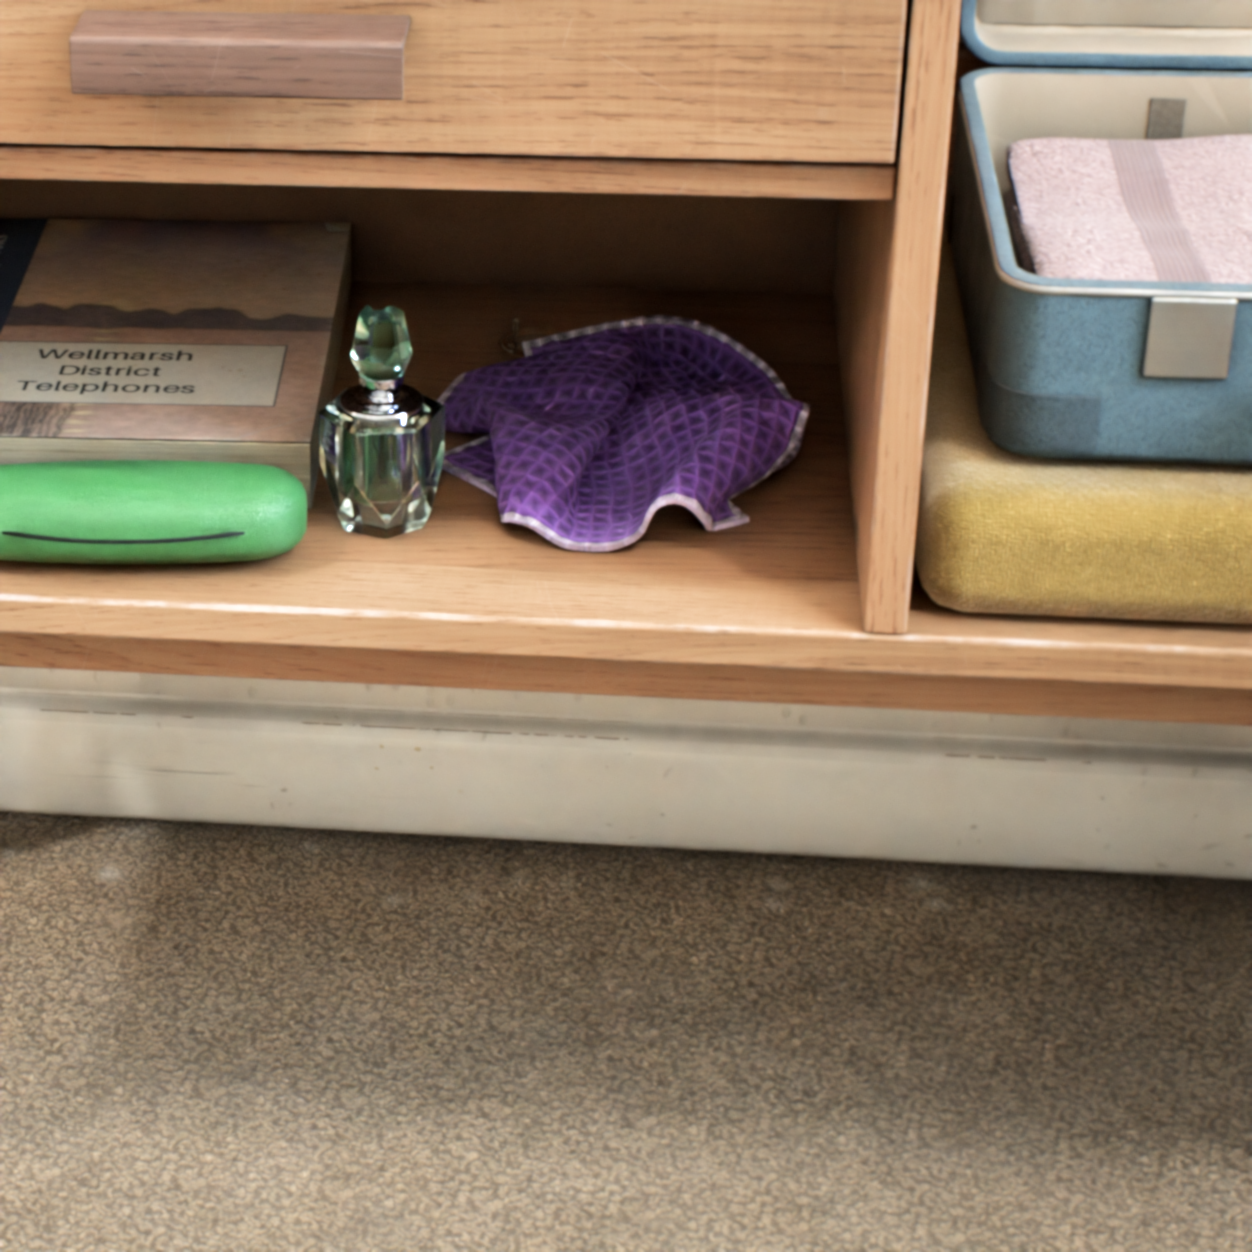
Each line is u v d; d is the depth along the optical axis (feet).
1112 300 4.159
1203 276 4.397
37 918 5.860
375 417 4.517
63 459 4.711
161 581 4.509
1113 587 4.249
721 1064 5.397
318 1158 5.205
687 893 5.865
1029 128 4.954
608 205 5.347
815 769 5.854
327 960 5.709
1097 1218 5.008
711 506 4.546
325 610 4.421
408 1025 5.526
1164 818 5.791
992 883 5.862
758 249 5.343
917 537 4.339
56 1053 5.486
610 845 6.019
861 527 4.422
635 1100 5.316
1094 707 4.445
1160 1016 5.479
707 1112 5.281
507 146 4.054
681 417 4.734
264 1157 5.212
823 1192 5.087
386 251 5.448
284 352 4.945
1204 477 4.257
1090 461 4.312
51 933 5.815
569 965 5.671
